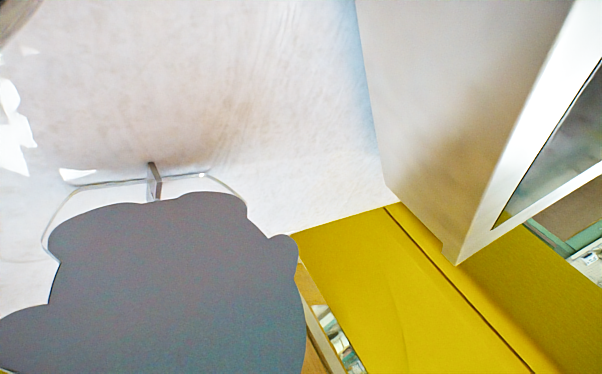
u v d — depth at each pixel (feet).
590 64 0.317
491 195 0.504
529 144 0.407
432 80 0.409
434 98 0.430
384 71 0.502
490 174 0.436
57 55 0.414
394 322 3.782
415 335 3.544
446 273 3.242
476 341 3.130
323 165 0.879
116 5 0.407
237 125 0.623
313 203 1.003
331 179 0.955
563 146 0.490
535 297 3.426
